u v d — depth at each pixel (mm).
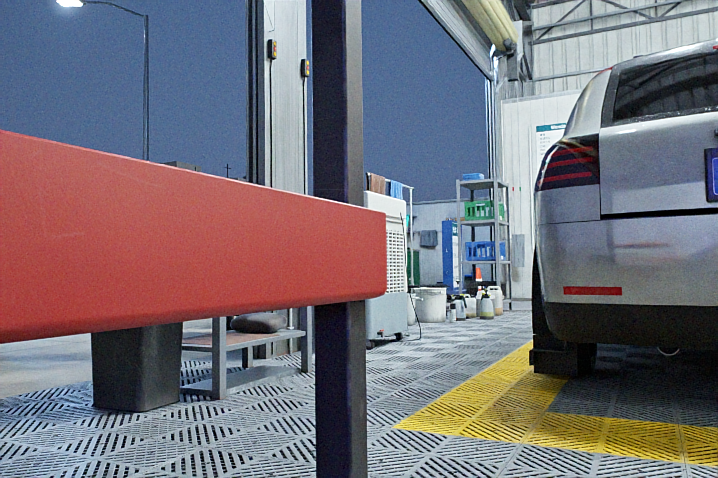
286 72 3529
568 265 2158
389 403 2128
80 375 2802
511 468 1421
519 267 8584
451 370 2802
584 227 2127
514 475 1373
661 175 2006
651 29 10637
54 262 173
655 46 10595
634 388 2330
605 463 1448
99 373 2112
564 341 2284
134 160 202
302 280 300
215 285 238
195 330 4885
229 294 246
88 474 1420
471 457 1510
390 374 2715
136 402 2036
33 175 168
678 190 1969
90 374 2826
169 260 215
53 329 173
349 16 398
